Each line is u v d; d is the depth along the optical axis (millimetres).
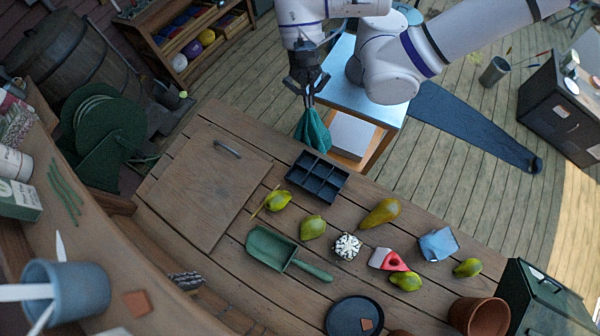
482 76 1803
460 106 1768
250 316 603
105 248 245
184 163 765
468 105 1769
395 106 826
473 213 1463
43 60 700
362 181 721
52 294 175
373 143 1473
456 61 1961
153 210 736
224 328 214
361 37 669
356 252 575
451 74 1904
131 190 1234
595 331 351
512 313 489
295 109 1855
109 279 230
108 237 250
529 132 1642
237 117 835
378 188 710
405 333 500
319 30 470
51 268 159
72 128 812
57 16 722
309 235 638
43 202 275
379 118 812
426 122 1738
